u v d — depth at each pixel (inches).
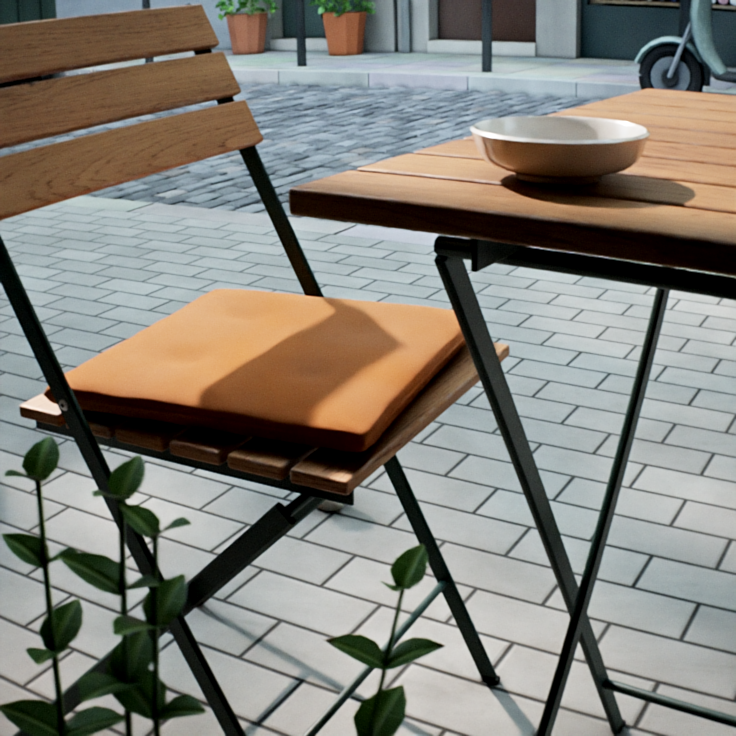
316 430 34.42
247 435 35.64
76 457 77.40
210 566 36.61
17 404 87.14
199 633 56.49
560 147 21.50
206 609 58.67
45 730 11.63
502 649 54.48
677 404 83.70
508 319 104.41
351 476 33.56
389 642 12.49
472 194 22.17
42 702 11.93
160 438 36.57
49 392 38.30
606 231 19.49
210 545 65.29
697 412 82.10
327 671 53.19
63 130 38.77
